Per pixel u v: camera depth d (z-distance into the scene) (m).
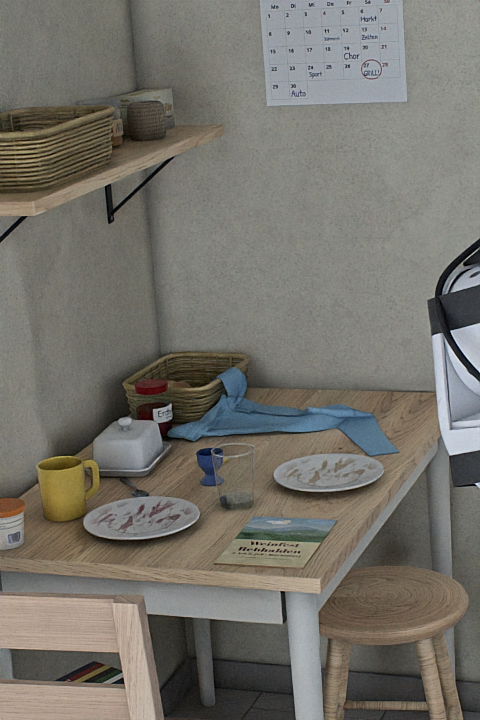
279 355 3.689
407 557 3.714
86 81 3.398
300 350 3.669
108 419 3.530
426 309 3.547
